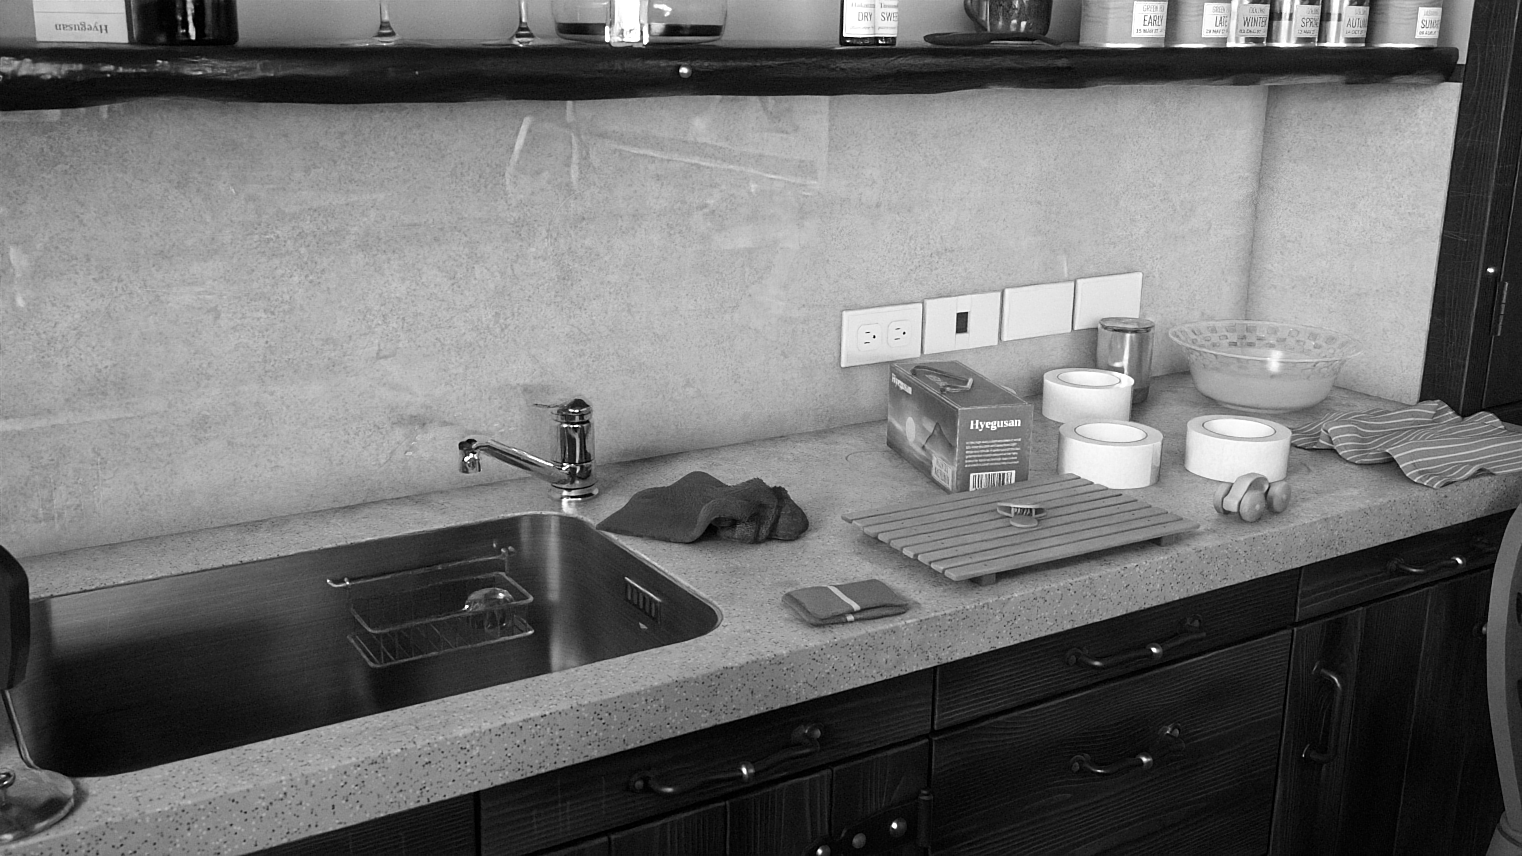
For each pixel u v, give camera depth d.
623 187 1.620
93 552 1.396
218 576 1.369
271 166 1.417
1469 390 1.948
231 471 1.463
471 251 1.543
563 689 1.132
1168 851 1.573
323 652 1.441
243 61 1.117
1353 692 1.694
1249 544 1.495
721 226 1.697
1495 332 1.941
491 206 1.544
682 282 1.687
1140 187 2.039
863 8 1.420
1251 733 1.604
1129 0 1.589
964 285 1.911
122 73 1.075
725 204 1.693
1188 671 1.521
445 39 1.454
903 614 1.283
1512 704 1.583
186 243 1.392
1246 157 2.138
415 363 1.539
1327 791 1.708
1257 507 1.524
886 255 1.833
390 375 1.527
